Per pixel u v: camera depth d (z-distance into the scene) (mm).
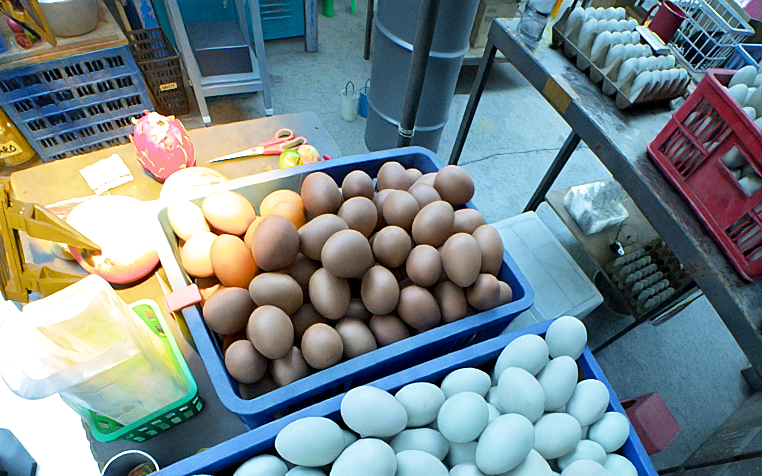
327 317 314
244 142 563
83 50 985
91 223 366
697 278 600
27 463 433
